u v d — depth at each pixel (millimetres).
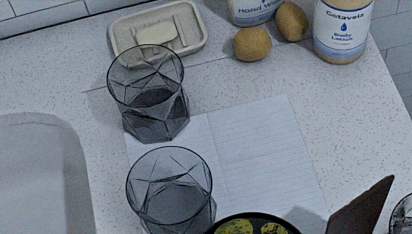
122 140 763
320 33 759
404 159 715
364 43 774
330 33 743
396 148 724
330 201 696
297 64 800
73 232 872
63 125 806
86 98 801
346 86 776
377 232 671
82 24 869
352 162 720
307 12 845
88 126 778
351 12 701
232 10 816
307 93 775
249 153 737
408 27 1083
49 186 911
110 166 745
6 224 892
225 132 755
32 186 914
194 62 816
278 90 781
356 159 721
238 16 818
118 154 753
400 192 694
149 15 850
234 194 711
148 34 821
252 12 810
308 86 781
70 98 804
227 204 705
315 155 729
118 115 783
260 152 737
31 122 823
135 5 880
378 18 1041
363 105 759
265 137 747
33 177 913
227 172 727
